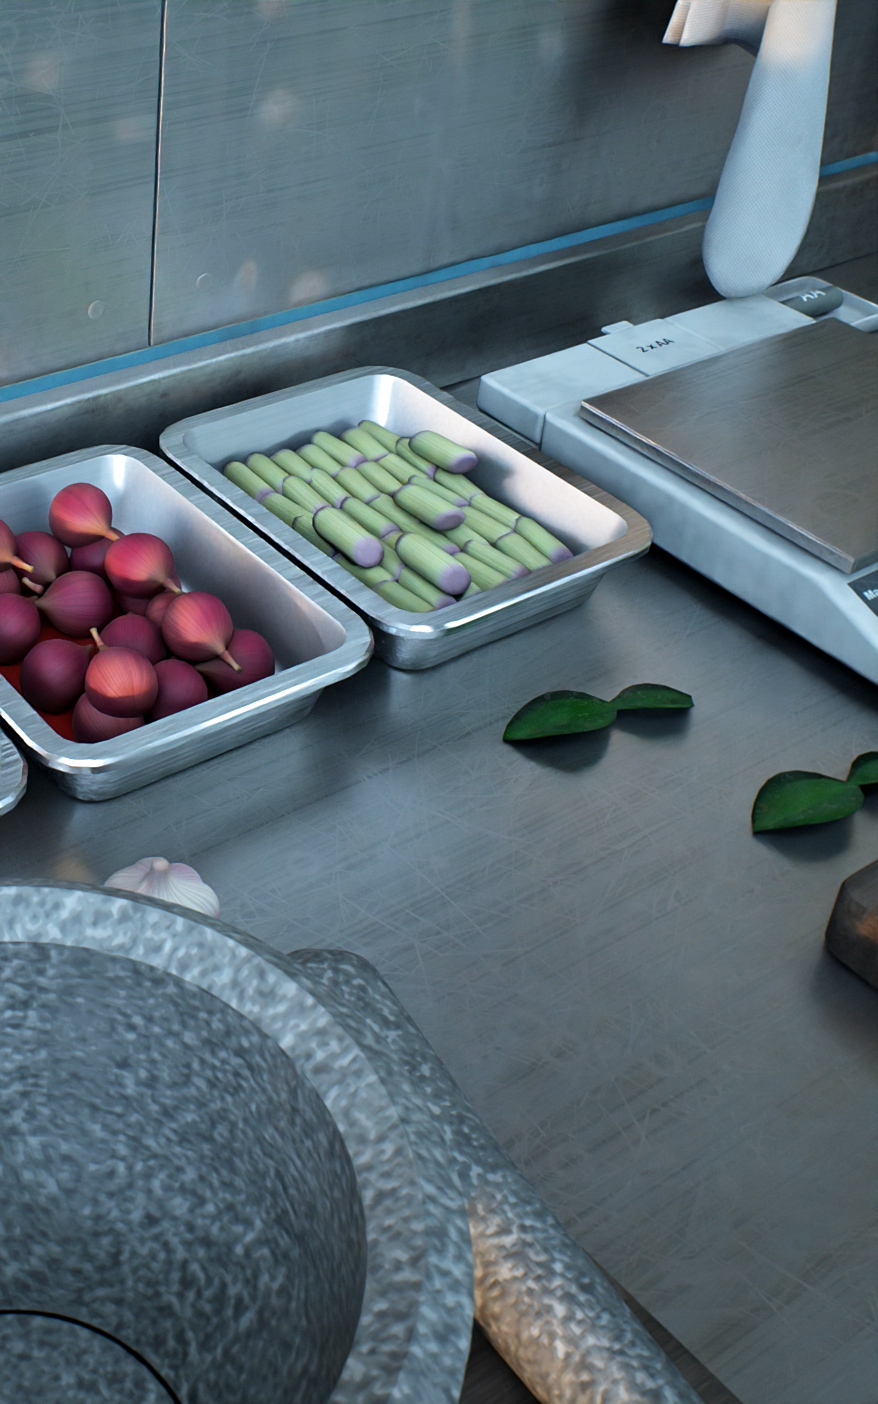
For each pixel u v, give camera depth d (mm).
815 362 904
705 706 740
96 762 635
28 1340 424
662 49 976
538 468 826
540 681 751
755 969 615
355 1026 377
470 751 710
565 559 791
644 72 976
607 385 897
